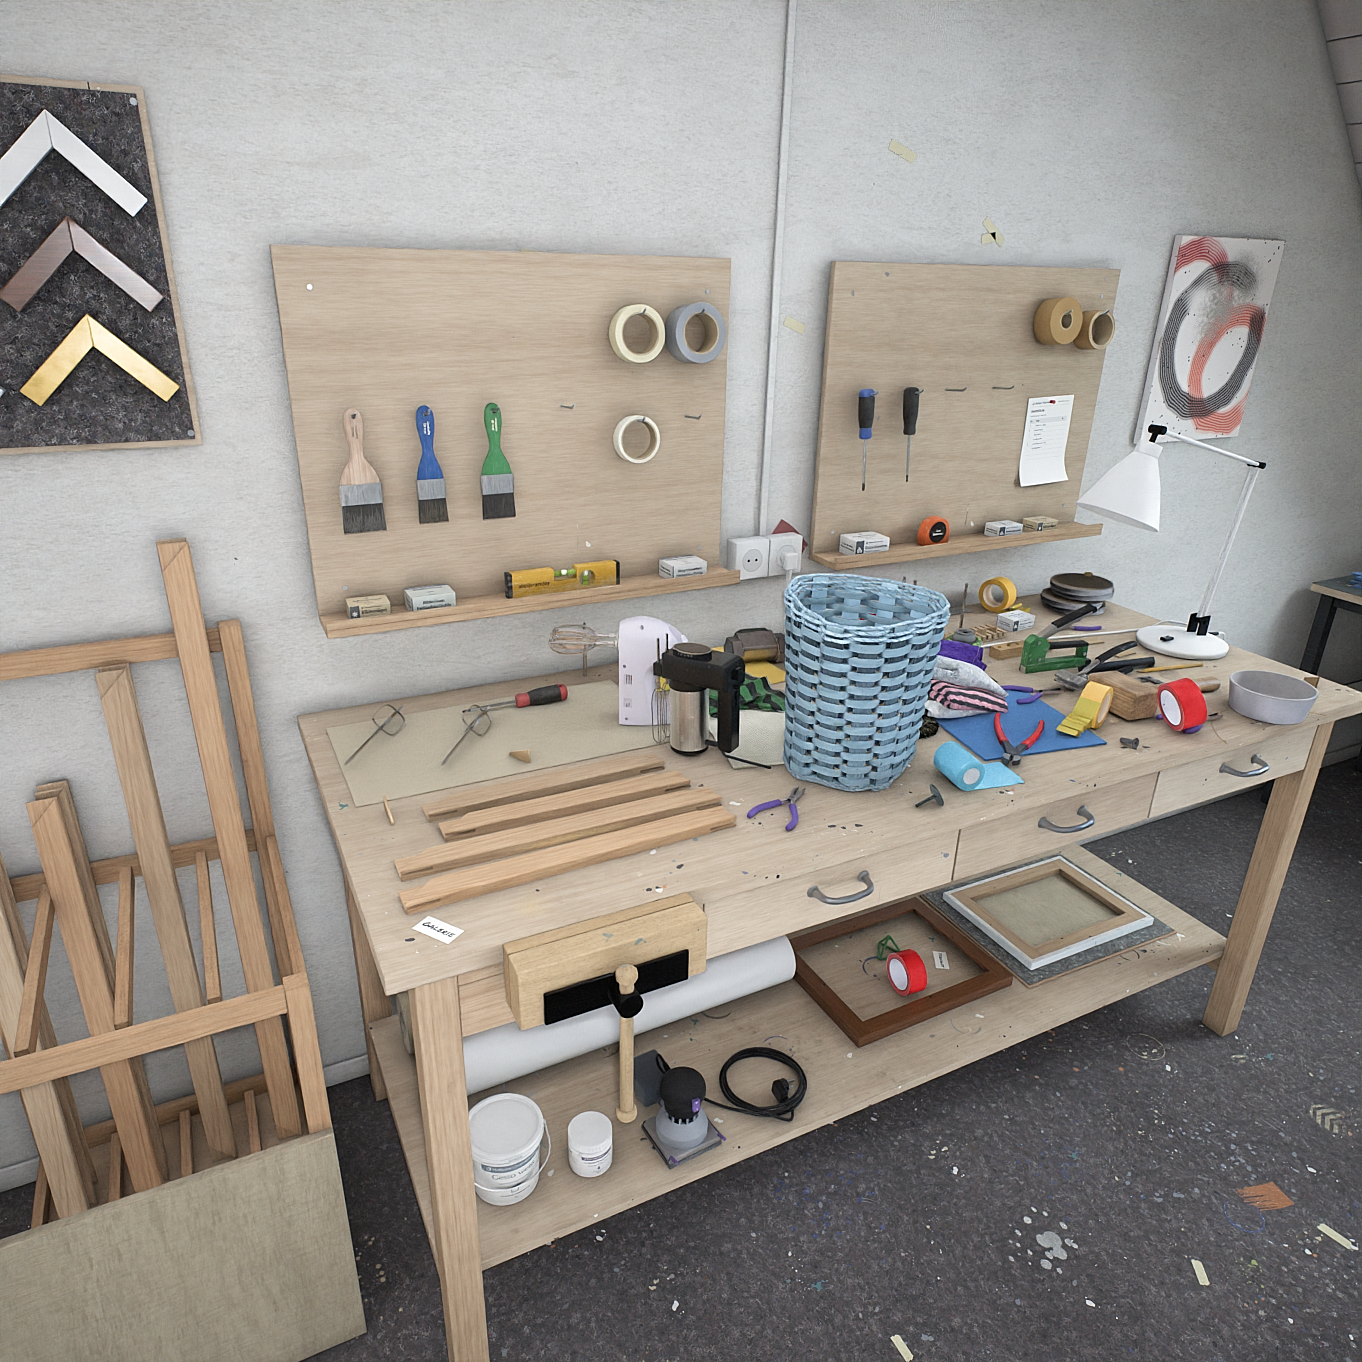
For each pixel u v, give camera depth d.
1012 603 2.430
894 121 1.923
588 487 1.877
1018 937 2.280
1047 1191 1.935
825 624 1.475
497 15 1.548
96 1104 1.912
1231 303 2.508
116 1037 1.343
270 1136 1.945
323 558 1.700
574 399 1.801
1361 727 3.690
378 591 1.765
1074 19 2.023
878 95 1.888
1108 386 2.448
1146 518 1.909
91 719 1.653
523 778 1.597
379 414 1.656
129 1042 1.353
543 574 1.844
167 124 1.409
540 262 1.685
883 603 1.671
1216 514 2.829
